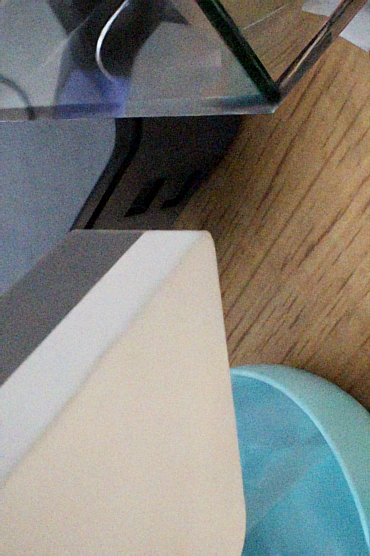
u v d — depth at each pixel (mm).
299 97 251
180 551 58
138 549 52
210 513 64
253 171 267
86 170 254
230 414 67
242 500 70
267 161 263
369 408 254
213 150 266
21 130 272
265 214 267
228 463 67
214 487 64
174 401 57
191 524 60
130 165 253
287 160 258
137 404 52
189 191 278
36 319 52
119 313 52
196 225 288
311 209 255
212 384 63
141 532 53
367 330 250
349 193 245
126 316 52
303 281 262
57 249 60
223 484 66
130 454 51
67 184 261
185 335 58
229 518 67
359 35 218
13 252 286
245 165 269
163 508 56
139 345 52
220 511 65
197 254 60
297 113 252
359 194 243
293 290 266
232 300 283
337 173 247
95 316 52
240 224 275
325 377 263
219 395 65
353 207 245
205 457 62
